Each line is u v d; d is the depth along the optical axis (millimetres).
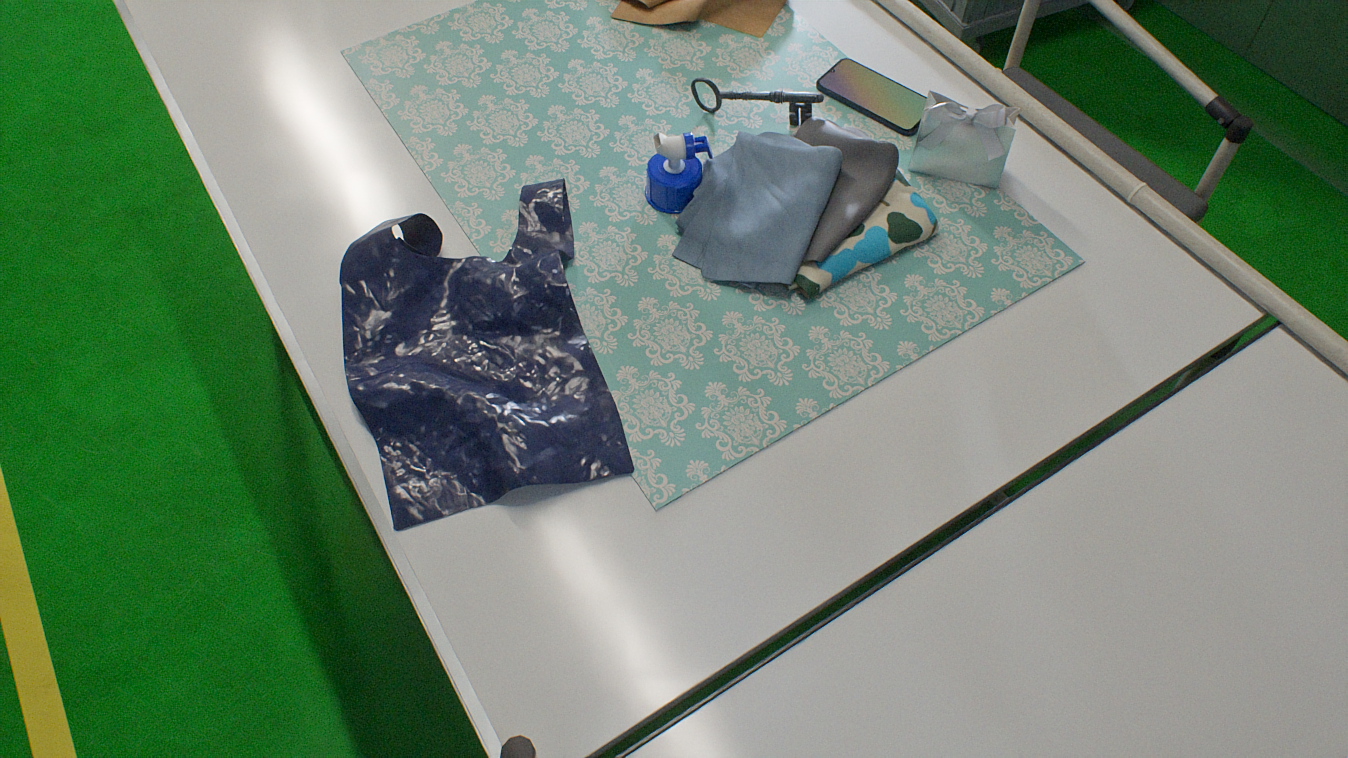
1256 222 2557
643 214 1297
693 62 1477
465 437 1078
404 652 1934
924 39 1505
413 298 1198
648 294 1219
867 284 1222
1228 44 2955
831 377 1143
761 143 1305
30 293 2482
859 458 1083
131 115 2867
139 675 1916
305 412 2263
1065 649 957
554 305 1177
